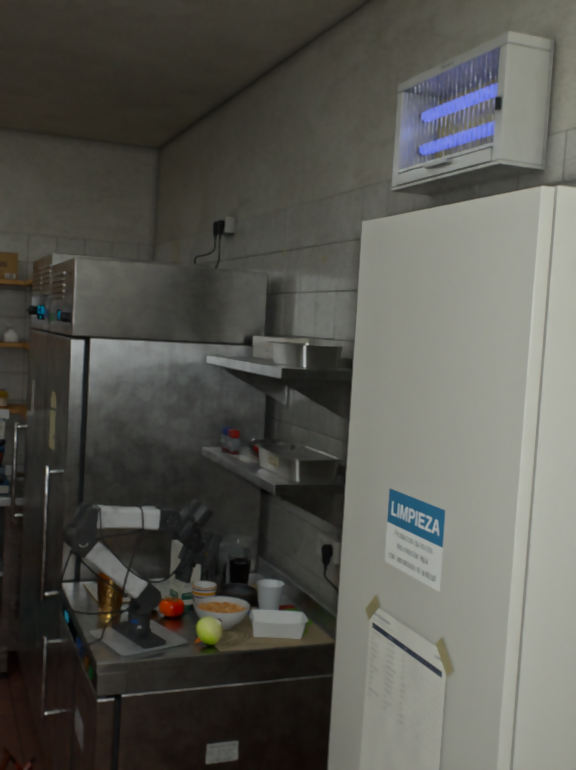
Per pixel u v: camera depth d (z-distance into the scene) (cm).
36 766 355.9
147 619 248.3
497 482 102.8
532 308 97.7
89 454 300.8
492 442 103.9
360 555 134.7
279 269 322.7
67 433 297.6
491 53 184.9
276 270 325.5
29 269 485.0
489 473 104.3
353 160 268.4
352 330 265.2
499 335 103.2
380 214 250.5
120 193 499.6
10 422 488.2
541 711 102.6
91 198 494.1
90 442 300.5
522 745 102.0
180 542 279.1
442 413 114.2
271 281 330.0
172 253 469.3
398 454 124.6
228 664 244.9
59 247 489.8
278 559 315.6
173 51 321.6
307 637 259.6
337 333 275.0
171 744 240.6
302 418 298.9
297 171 310.0
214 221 378.7
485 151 183.3
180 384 310.2
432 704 114.1
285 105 322.6
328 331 281.1
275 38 300.5
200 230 421.8
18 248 482.1
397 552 124.0
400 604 122.9
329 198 283.4
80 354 296.9
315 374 247.3
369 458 132.8
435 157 222.0
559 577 101.9
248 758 249.3
